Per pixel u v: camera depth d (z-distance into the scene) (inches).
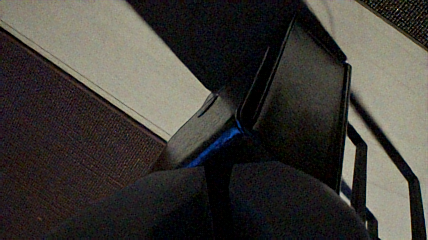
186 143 8.67
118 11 12.57
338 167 8.34
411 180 12.53
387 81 11.75
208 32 12.26
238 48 12.26
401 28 11.10
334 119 9.69
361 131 12.42
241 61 12.38
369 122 12.28
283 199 4.73
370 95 11.99
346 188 13.18
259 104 7.87
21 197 15.85
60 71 13.59
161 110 13.47
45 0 12.89
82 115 14.00
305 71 10.21
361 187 10.98
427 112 11.84
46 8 12.98
